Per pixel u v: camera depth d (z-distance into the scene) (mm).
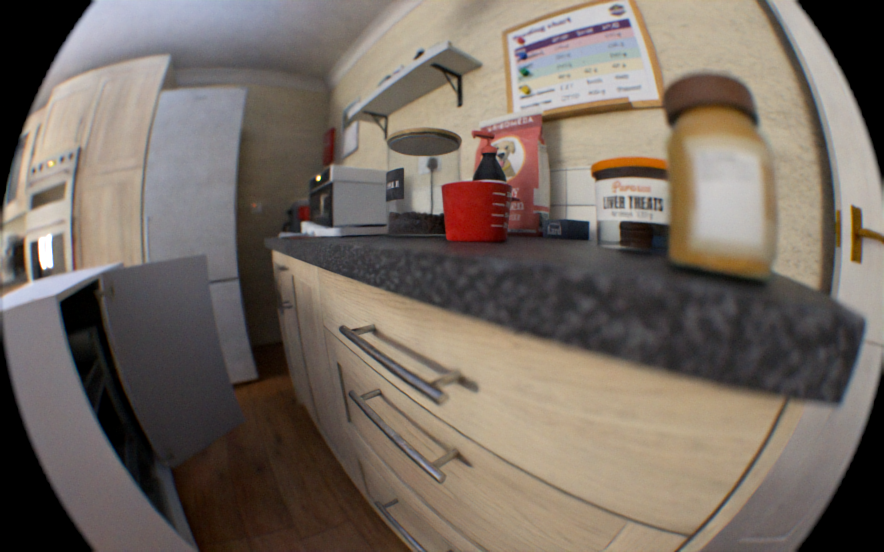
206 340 775
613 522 125
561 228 545
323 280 507
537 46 639
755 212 62
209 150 1030
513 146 633
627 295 97
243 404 1160
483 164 508
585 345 113
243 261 1795
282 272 970
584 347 113
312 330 672
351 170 977
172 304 634
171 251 972
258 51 1211
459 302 172
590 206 643
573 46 557
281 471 788
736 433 72
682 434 100
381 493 514
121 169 680
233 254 1241
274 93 1680
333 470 859
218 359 823
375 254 247
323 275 504
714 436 84
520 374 190
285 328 1111
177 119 833
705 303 71
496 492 219
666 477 102
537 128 611
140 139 731
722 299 66
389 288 234
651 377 119
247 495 612
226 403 829
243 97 1081
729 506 58
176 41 664
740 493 55
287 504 637
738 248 70
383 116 1298
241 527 462
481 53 811
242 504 561
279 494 671
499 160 667
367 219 1059
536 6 596
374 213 1076
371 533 594
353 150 1624
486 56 798
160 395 532
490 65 796
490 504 238
